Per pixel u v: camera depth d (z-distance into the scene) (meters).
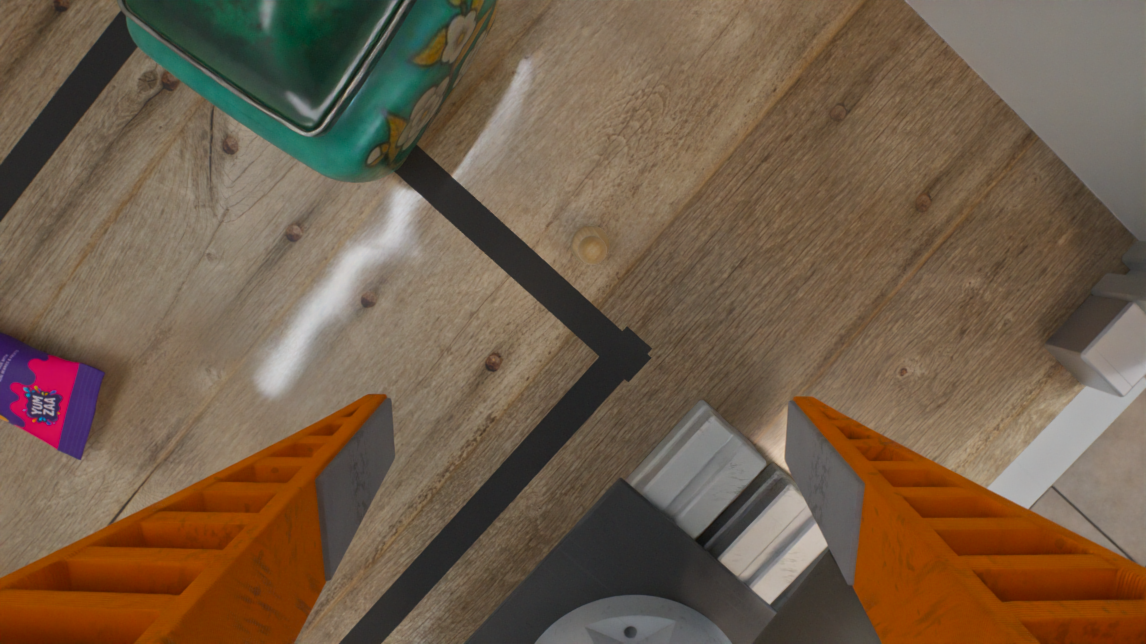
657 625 0.393
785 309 0.439
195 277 0.433
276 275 0.434
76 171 0.424
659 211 0.430
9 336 0.421
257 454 0.123
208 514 0.102
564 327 0.439
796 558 0.418
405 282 0.435
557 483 0.453
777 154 0.426
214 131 0.422
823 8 0.415
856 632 0.231
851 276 0.437
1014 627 0.076
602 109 0.422
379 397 0.154
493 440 0.448
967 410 0.448
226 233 0.430
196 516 0.101
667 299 0.438
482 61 0.418
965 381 0.446
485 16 0.346
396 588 0.461
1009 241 0.434
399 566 0.459
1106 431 1.336
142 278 0.433
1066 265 0.437
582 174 0.427
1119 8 0.300
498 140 0.424
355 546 0.457
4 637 0.080
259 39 0.283
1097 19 0.315
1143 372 0.409
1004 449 0.452
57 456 0.448
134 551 0.092
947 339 0.442
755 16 0.416
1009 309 0.440
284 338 0.439
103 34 0.414
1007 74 0.399
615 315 0.439
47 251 0.430
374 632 0.465
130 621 0.080
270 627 0.099
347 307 0.437
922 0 0.402
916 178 0.429
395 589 0.461
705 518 0.414
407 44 0.309
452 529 0.456
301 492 0.110
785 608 0.266
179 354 0.440
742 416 0.448
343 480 0.126
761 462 0.410
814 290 0.438
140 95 0.419
